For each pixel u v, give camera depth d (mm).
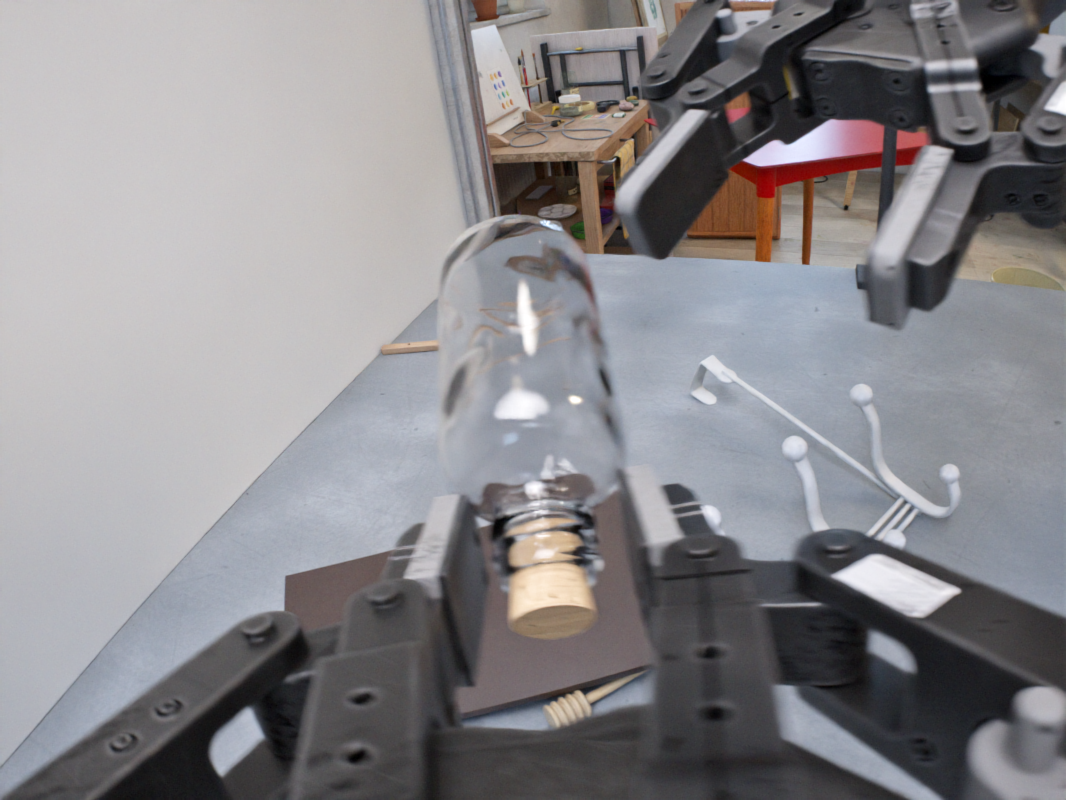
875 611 73
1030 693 51
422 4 837
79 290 458
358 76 741
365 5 728
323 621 464
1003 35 135
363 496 629
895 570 77
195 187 552
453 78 912
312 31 655
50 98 403
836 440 601
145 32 467
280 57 620
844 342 737
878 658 89
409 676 68
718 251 2918
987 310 755
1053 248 2616
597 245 1930
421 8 836
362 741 59
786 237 2970
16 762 403
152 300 527
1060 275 2394
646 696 420
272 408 684
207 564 574
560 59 2421
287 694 87
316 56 669
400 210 863
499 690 409
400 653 72
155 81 489
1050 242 2672
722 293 872
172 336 553
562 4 3058
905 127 158
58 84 407
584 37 2361
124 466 516
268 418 680
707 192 174
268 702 87
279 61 620
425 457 666
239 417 641
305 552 574
